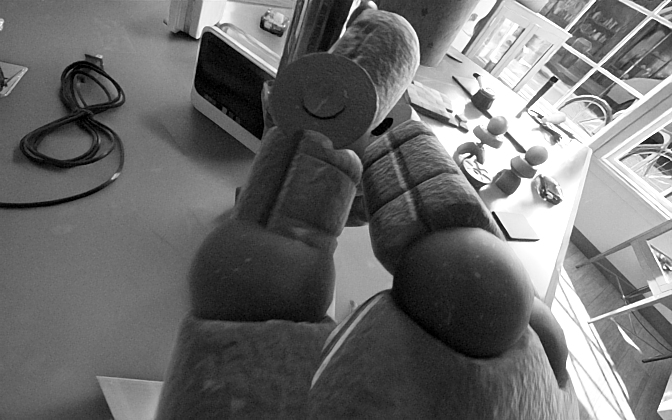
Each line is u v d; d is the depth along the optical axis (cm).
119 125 38.7
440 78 109.9
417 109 80.5
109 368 23.5
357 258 40.4
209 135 44.0
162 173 36.7
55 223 28.5
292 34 20.2
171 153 39.2
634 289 225.5
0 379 20.8
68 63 42.0
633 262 224.5
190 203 35.6
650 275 174.9
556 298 195.1
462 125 85.5
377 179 5.5
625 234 226.2
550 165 97.0
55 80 39.2
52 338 23.3
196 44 58.4
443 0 94.7
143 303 27.2
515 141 96.0
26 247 26.3
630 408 159.3
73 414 21.2
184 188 36.6
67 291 25.5
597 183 236.0
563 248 65.1
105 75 40.1
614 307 216.1
